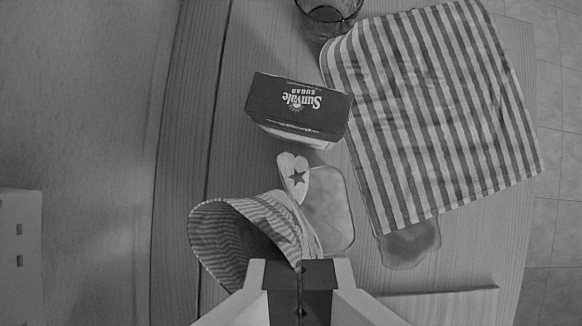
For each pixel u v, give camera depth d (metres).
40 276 0.193
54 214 0.248
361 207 0.451
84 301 0.292
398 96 0.451
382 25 0.452
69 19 0.233
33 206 0.186
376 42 0.452
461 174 0.448
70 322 0.266
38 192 0.192
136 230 0.411
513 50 0.451
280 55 0.455
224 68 0.456
